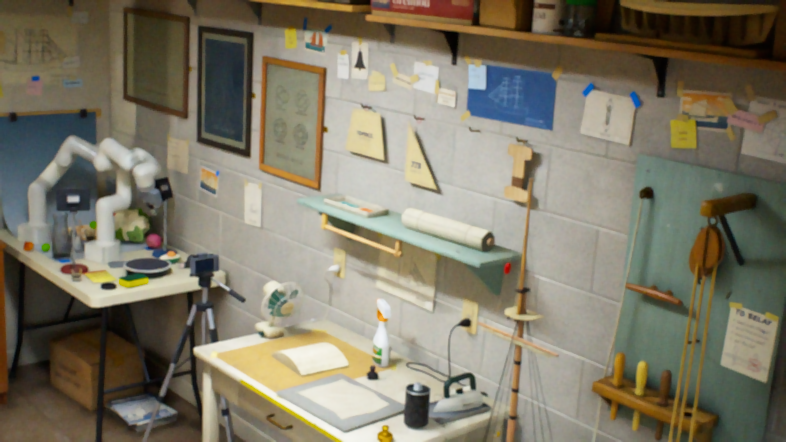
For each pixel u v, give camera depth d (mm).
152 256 4652
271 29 4037
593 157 2893
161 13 4663
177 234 4817
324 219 3599
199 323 4744
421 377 3425
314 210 3950
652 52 2401
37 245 4713
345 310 3867
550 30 2655
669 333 2719
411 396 3006
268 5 4035
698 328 2648
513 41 3075
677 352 2706
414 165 3435
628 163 2806
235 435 4572
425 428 3045
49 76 4975
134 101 4960
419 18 3012
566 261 3010
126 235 4806
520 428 3229
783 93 2435
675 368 2716
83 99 5118
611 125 2825
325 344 3558
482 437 3204
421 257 3496
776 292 2468
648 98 2729
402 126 3503
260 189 4221
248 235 4334
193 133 4594
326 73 3797
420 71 3401
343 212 3520
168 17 4617
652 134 2732
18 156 4932
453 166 3338
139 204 5079
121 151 4386
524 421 3216
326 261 3926
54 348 4906
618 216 2848
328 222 3889
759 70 2475
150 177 4356
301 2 3367
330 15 3740
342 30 3696
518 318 2796
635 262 2779
